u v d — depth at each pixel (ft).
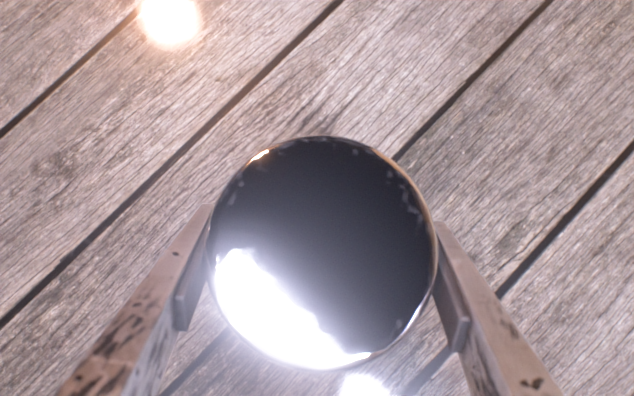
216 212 0.283
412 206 0.280
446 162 0.788
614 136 0.785
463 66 0.818
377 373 0.731
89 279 0.774
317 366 0.265
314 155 0.287
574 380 0.719
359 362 0.265
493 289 0.748
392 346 0.266
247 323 0.271
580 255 0.752
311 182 0.284
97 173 0.807
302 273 0.275
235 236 0.280
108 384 0.183
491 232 0.764
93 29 0.857
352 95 0.815
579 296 0.741
